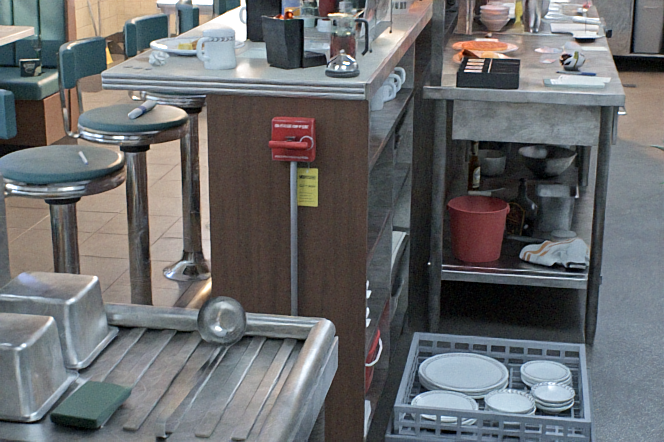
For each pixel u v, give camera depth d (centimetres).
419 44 466.4
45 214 539.4
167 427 154.9
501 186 496.9
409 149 382.3
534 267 401.5
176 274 458.0
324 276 287.5
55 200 325.1
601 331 408.9
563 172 540.2
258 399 163.1
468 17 515.4
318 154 278.5
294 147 269.3
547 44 468.5
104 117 377.6
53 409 161.0
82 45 385.7
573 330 409.7
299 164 280.1
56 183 310.5
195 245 459.6
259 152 281.0
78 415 154.6
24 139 626.0
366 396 331.1
